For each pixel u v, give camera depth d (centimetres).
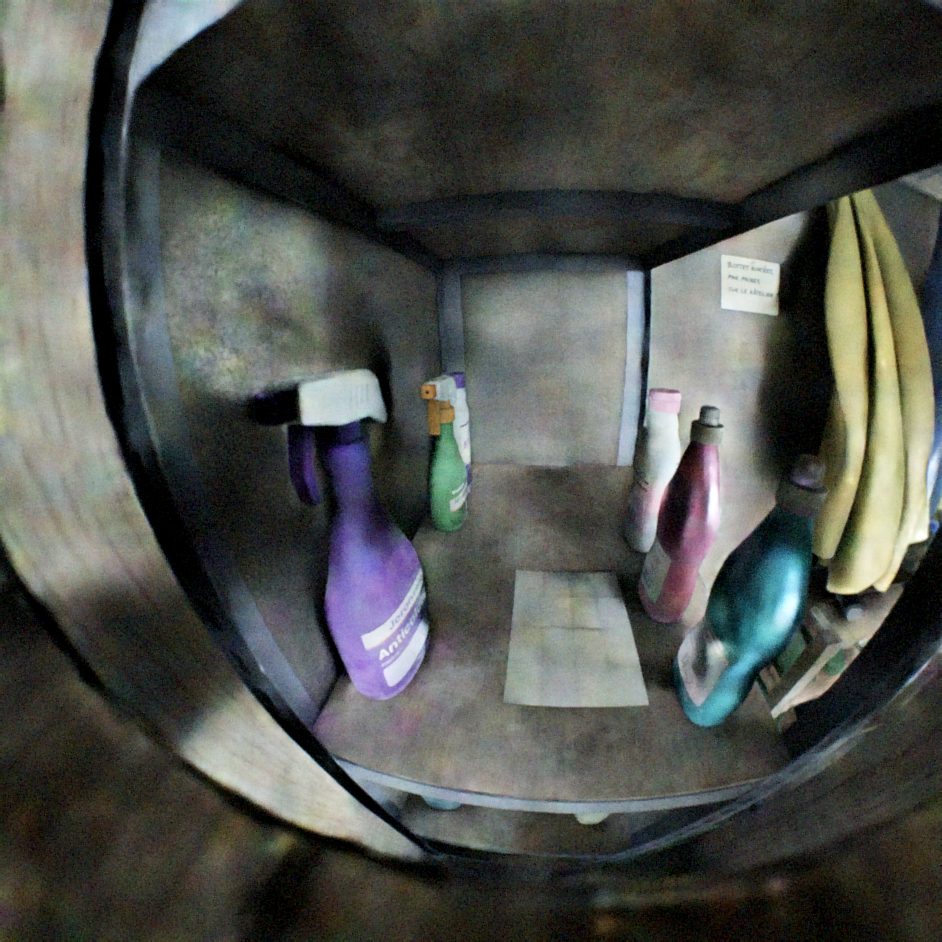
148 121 7.3
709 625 18.0
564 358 62.1
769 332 49.8
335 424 17.8
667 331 55.7
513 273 58.6
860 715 6.9
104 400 6.4
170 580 8.3
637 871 17.4
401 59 9.7
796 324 47.3
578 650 26.6
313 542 24.3
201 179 11.6
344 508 20.4
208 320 14.2
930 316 27.7
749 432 57.4
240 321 16.5
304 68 9.1
